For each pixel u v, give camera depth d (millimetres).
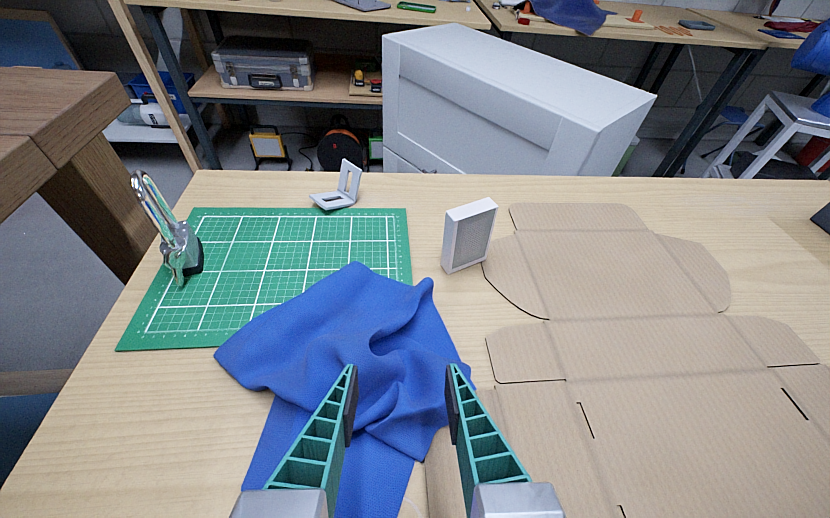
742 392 352
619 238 501
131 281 385
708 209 576
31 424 754
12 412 767
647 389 346
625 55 2028
